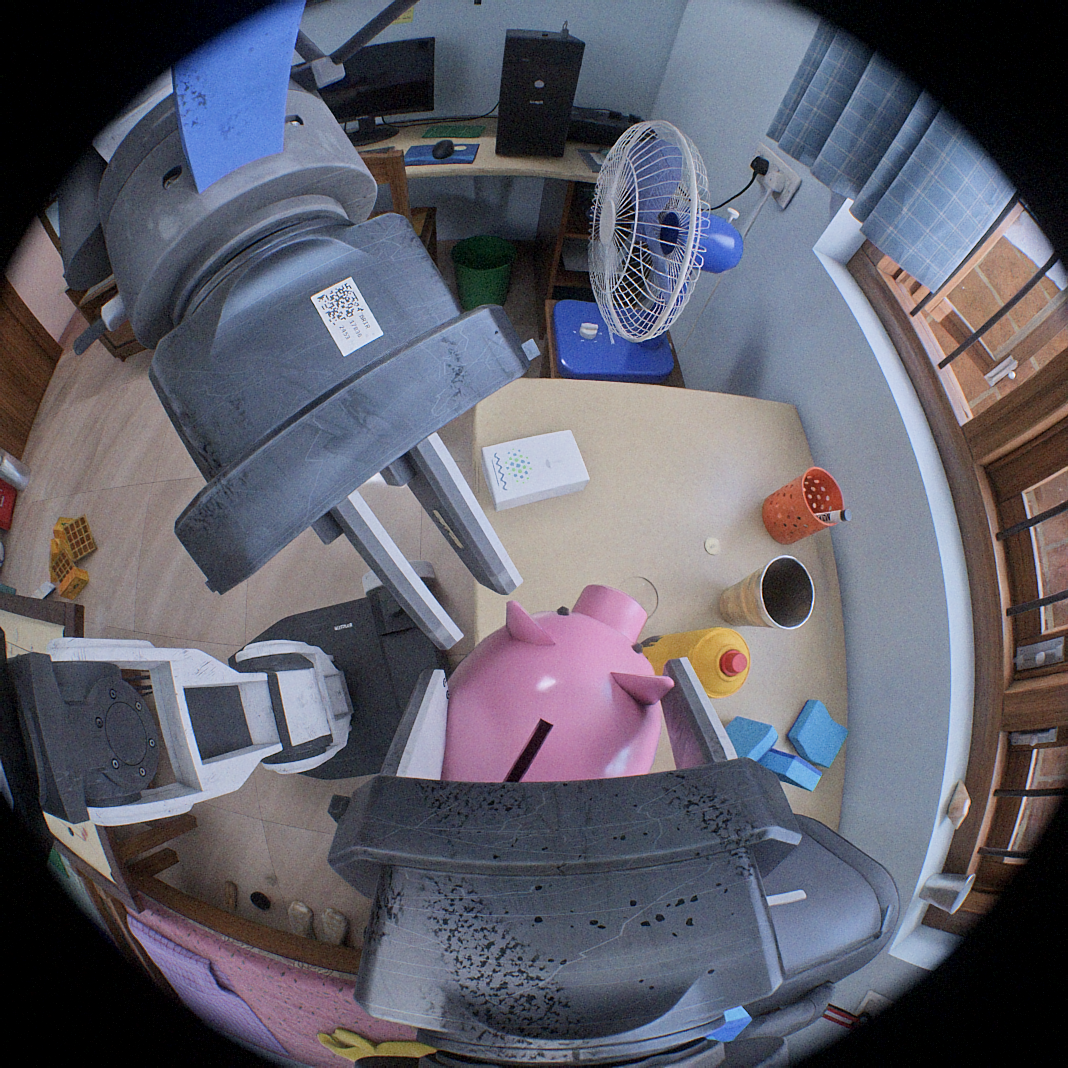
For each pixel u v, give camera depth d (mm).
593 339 862
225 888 765
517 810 78
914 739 346
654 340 842
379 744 924
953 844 228
